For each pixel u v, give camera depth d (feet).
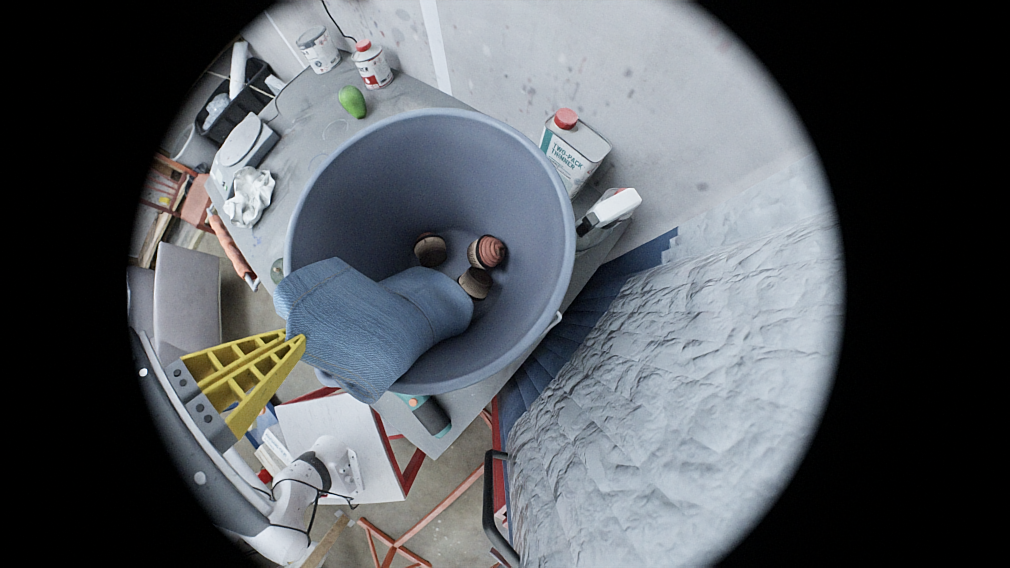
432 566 3.894
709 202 1.053
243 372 0.334
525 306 0.927
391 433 3.307
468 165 1.029
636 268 1.598
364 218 1.093
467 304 1.396
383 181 1.028
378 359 0.604
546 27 0.847
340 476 1.800
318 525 4.015
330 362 0.515
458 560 3.918
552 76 1.104
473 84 1.536
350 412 2.101
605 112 1.097
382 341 0.653
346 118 1.799
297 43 1.497
